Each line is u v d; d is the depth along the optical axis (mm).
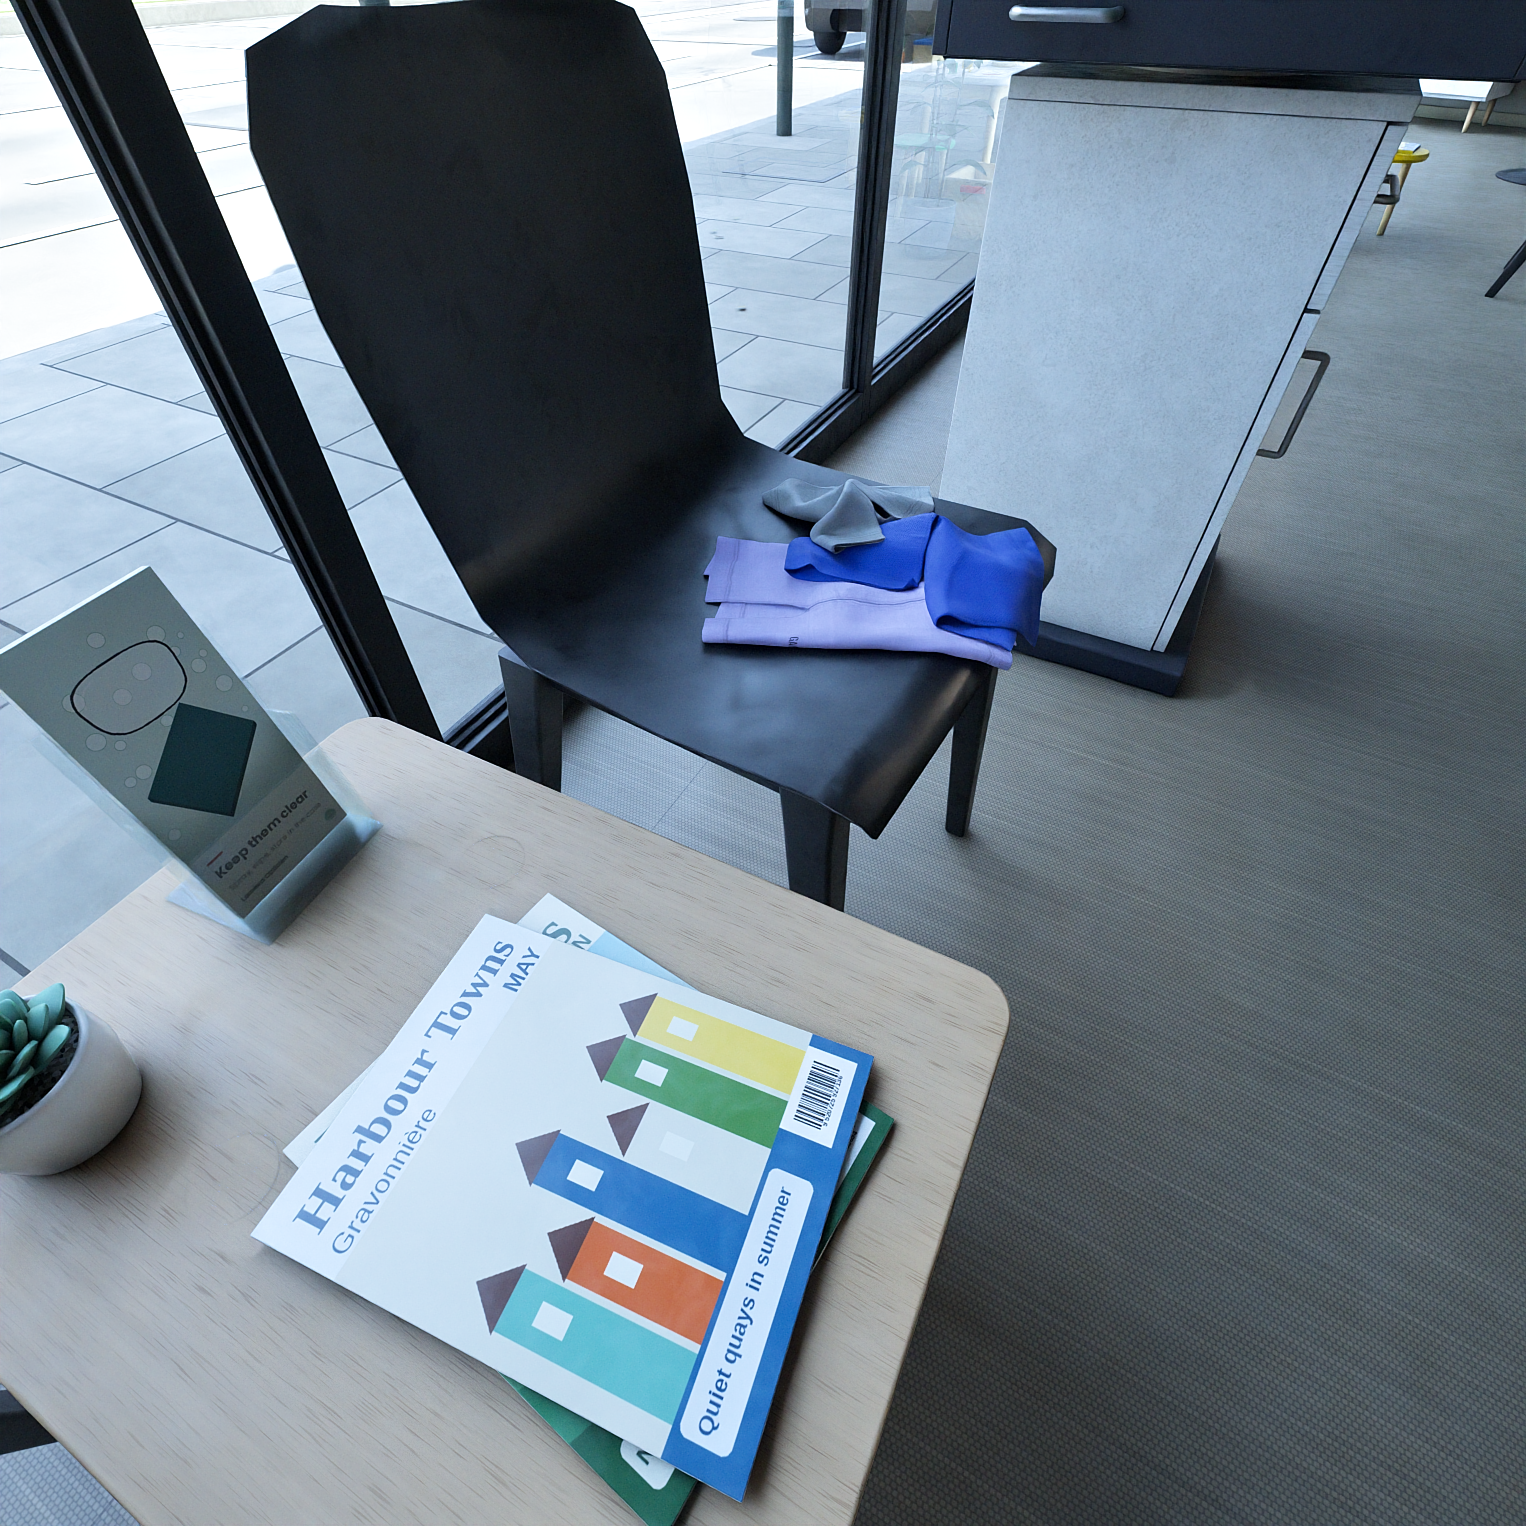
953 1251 765
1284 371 987
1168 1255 761
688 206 773
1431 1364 702
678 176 754
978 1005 492
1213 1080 876
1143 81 879
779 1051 461
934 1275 752
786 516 841
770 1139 428
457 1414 359
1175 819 1131
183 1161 434
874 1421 356
